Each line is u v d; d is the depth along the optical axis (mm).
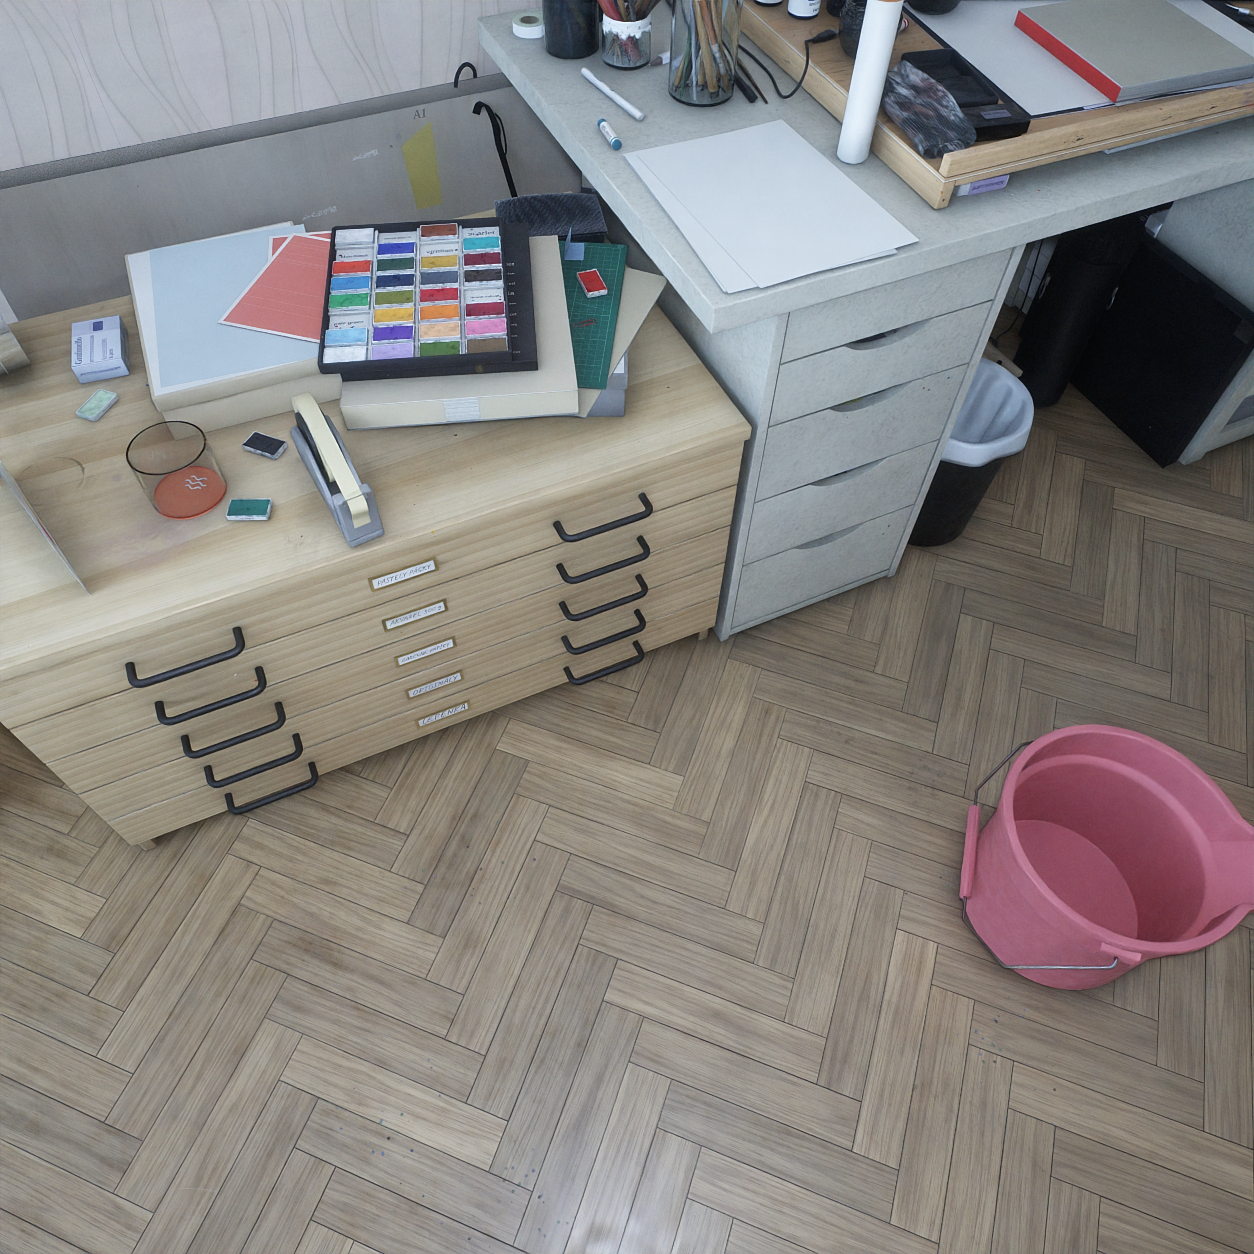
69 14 1206
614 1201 1162
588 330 1213
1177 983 1323
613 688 1588
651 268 1377
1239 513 1839
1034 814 1437
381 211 1528
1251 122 1249
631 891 1387
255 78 1350
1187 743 1543
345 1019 1279
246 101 1367
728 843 1432
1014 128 1122
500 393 1088
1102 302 1799
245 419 1210
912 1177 1181
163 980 1304
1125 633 1669
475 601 1259
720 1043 1268
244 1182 1167
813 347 1166
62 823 1434
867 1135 1208
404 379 1100
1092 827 1411
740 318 1030
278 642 1155
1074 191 1145
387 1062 1249
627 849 1424
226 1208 1151
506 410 1105
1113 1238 1147
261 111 1386
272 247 1314
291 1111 1213
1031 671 1620
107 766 1194
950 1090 1239
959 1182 1179
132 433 1200
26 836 1422
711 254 1053
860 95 1106
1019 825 1448
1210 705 1586
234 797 1367
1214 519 1829
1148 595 1719
